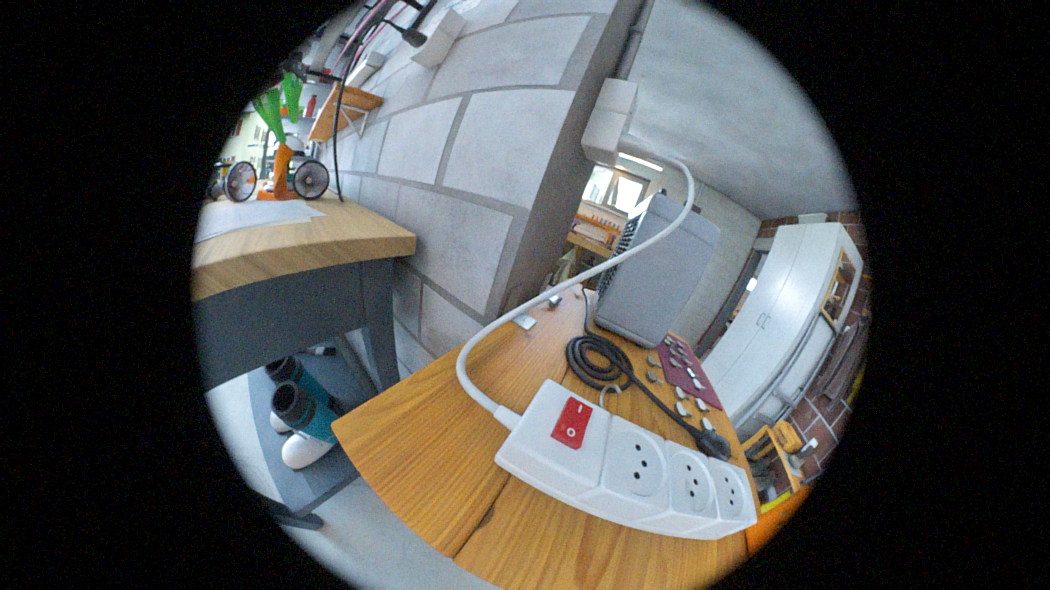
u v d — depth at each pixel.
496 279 0.215
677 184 2.112
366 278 0.209
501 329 0.215
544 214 0.208
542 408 0.093
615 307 0.273
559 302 0.348
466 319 0.253
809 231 0.504
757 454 0.598
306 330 0.148
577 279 0.180
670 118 1.174
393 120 0.239
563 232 0.305
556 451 0.072
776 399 0.641
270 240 0.079
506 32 0.115
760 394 0.721
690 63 0.471
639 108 1.273
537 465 0.069
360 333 0.579
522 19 0.100
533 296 0.328
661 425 0.146
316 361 0.463
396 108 0.230
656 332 0.260
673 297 0.237
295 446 0.178
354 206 0.275
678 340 0.388
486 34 0.124
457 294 0.248
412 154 0.231
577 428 0.081
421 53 0.133
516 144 0.163
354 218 0.209
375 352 0.267
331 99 0.170
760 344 0.875
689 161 1.680
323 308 0.166
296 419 0.177
